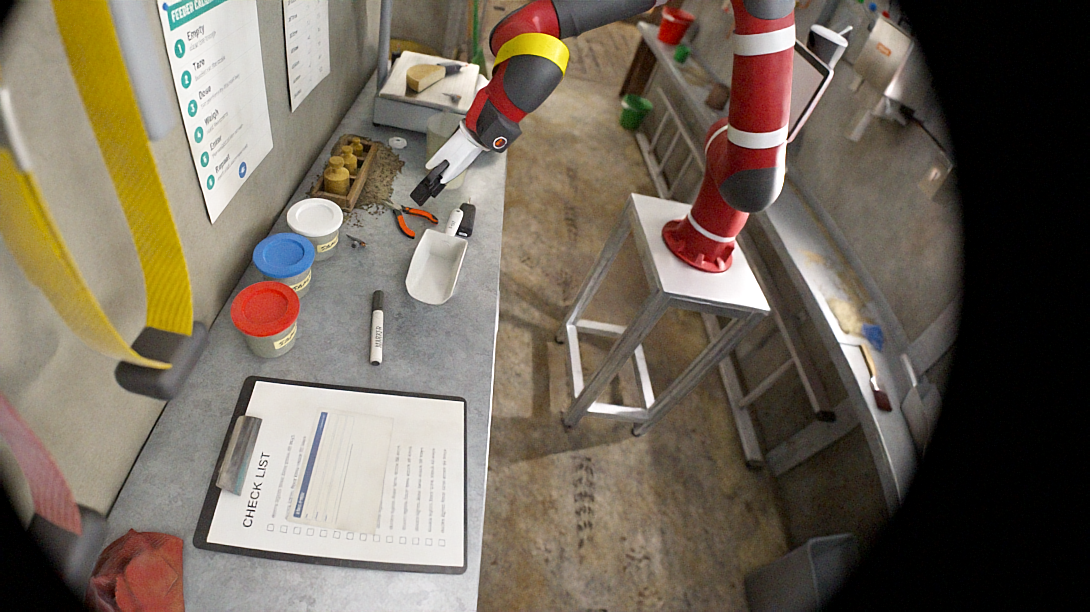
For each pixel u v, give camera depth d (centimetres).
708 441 162.6
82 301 25.3
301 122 88.0
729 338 116.6
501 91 71.2
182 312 36.6
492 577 121.0
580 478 145.9
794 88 85.6
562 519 135.6
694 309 109.9
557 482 144.0
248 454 53.3
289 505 50.4
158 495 48.4
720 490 148.7
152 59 26.2
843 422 128.8
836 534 118.6
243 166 66.7
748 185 81.6
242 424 55.0
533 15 76.7
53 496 24.1
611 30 554.3
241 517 48.4
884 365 108.2
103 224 40.1
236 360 62.9
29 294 32.2
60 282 23.7
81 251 37.8
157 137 28.6
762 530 139.3
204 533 46.5
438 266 82.6
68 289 24.1
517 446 151.0
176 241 33.5
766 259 186.7
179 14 43.9
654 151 326.2
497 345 179.6
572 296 206.0
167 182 49.3
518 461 147.3
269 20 65.0
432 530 51.2
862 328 116.7
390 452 57.1
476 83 124.1
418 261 79.3
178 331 36.8
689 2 303.3
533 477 144.1
